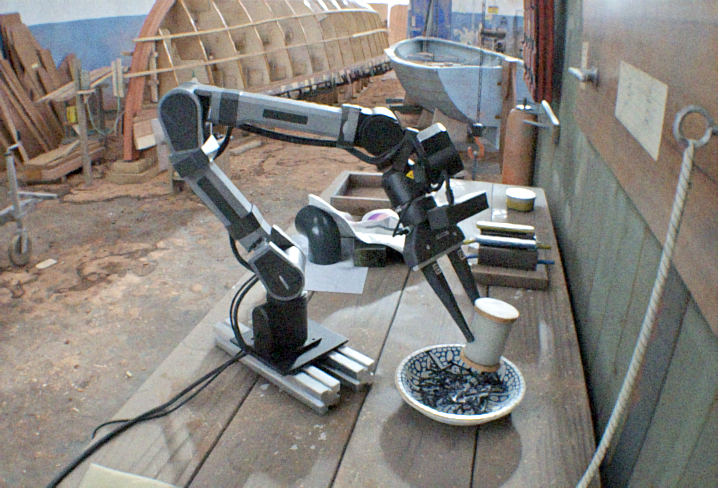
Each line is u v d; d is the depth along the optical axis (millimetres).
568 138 1650
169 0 5076
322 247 1289
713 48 481
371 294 1183
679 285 612
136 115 4795
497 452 751
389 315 1103
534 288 1199
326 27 7492
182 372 920
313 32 7148
